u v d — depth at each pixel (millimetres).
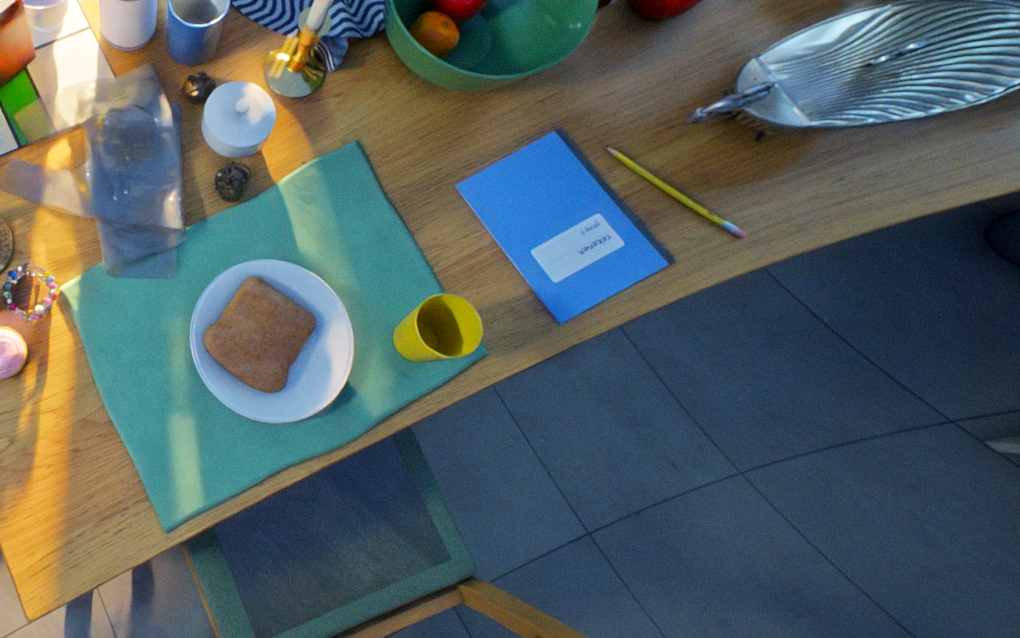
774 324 1656
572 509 1534
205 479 816
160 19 995
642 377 1616
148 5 900
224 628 1028
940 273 1693
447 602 1077
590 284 890
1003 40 893
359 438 835
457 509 1529
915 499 1568
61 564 791
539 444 1570
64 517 805
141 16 911
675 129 955
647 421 1589
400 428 840
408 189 927
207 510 810
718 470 1566
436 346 862
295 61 931
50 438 829
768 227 918
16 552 794
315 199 919
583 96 968
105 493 813
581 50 987
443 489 1539
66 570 790
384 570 1051
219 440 830
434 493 1084
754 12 1001
